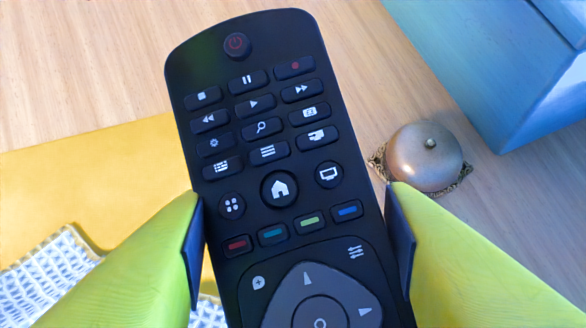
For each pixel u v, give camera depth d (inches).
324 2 19.81
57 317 3.75
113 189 15.36
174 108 5.89
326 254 5.33
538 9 13.00
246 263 5.43
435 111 17.56
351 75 18.12
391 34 19.19
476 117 16.91
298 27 5.87
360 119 17.22
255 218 5.50
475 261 4.33
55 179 15.41
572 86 14.16
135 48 18.16
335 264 5.30
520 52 13.96
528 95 14.29
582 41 11.99
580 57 12.56
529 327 3.56
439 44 17.33
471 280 4.08
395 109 17.50
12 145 15.98
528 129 15.70
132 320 3.71
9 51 17.78
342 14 19.55
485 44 15.17
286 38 5.85
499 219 15.69
